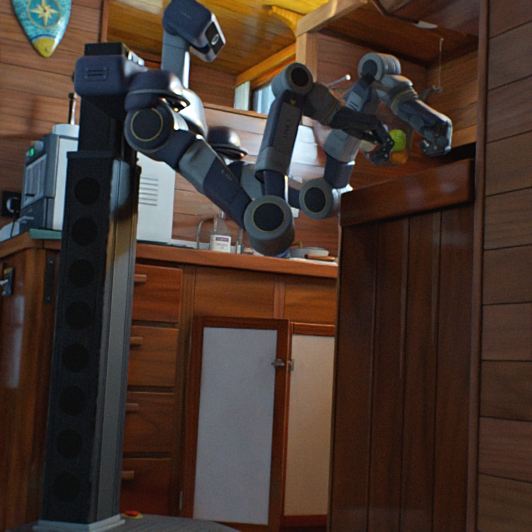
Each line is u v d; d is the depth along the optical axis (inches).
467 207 62.03
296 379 120.90
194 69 240.22
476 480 58.48
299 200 80.86
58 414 76.67
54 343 77.51
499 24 60.77
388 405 67.83
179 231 138.67
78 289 77.54
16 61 129.30
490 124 60.64
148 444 110.83
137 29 220.96
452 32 148.65
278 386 112.25
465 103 152.49
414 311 66.12
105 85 70.83
